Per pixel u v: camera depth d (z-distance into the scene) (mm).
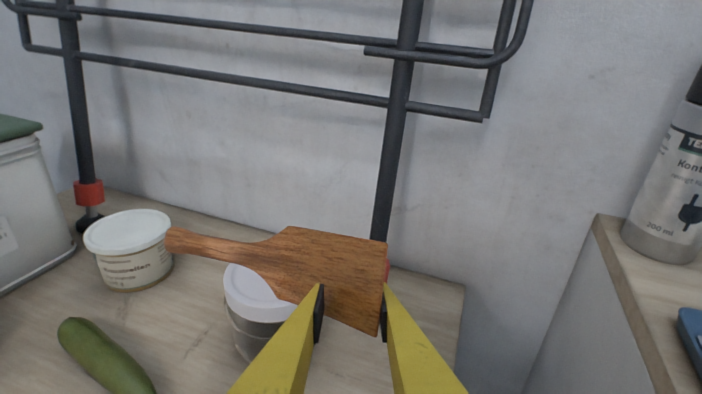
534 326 550
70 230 605
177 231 270
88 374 388
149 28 556
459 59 350
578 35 384
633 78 383
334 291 184
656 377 263
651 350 276
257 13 489
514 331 565
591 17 374
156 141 649
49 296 478
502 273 530
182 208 689
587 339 394
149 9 542
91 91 651
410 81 384
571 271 494
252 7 488
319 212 595
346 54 473
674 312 302
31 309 457
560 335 481
